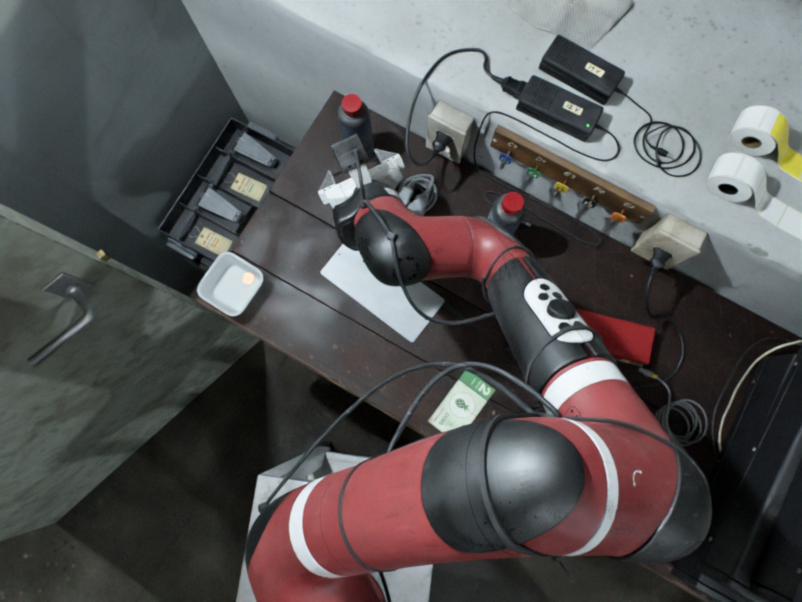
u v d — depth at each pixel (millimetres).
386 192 811
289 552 609
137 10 1087
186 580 1754
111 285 961
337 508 537
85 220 1257
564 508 387
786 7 974
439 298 1074
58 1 929
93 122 1131
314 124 1144
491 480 407
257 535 668
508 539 398
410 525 459
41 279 814
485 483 406
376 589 988
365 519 501
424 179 1097
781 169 921
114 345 1140
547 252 1090
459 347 1058
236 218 1520
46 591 1753
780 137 872
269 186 1552
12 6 865
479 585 1743
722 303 1068
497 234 751
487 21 975
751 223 905
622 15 970
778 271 914
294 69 1190
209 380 1813
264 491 1029
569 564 1751
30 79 955
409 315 1068
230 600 1743
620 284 1077
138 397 1465
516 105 933
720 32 967
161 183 1443
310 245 1097
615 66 922
